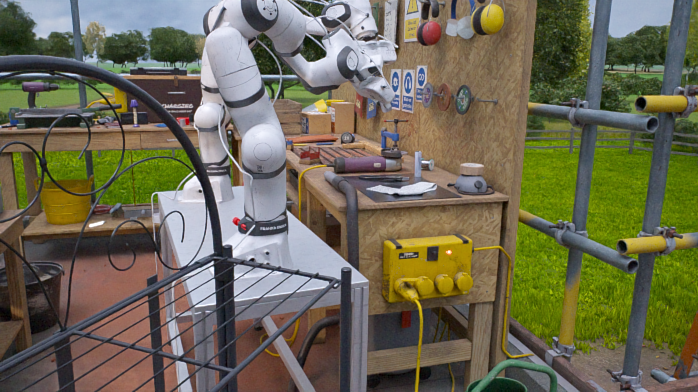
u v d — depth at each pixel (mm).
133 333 2551
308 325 2470
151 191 16160
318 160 2509
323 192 1925
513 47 1834
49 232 3352
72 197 3461
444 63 2333
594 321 8188
